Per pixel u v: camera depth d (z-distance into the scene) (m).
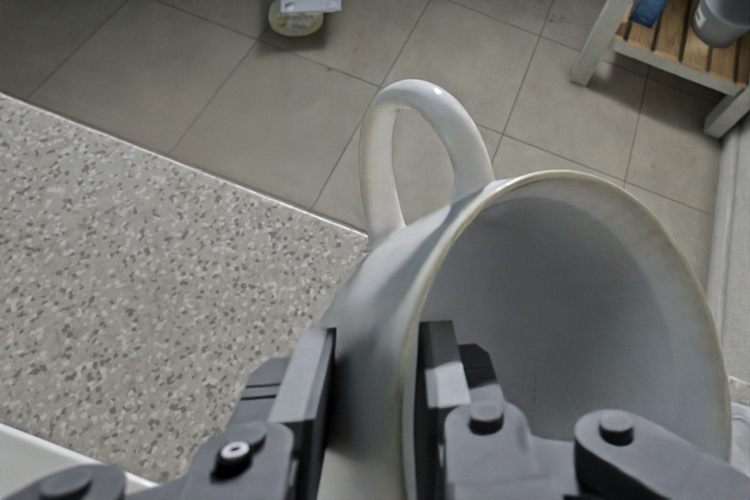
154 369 0.297
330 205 1.218
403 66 1.449
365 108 1.362
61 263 0.314
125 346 0.300
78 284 0.310
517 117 1.438
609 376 0.176
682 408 0.154
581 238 0.174
